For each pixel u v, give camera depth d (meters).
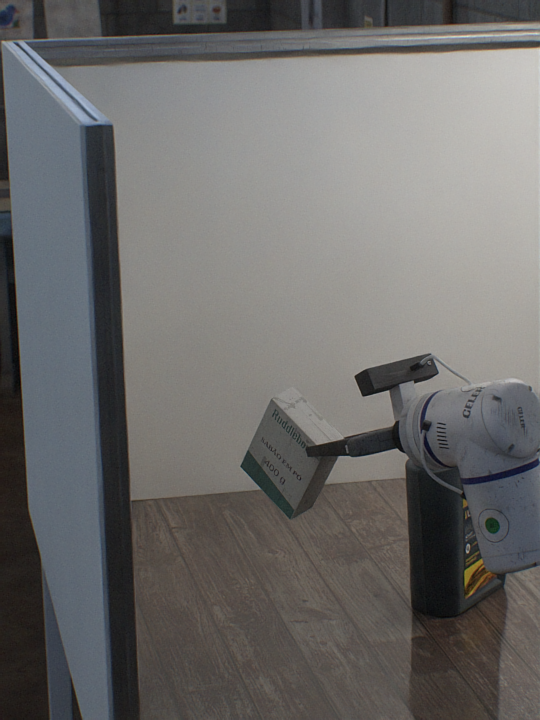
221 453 3.532
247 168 3.424
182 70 3.362
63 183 2.293
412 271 3.529
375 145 3.462
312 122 3.430
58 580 2.849
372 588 3.048
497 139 3.507
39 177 2.658
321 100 3.424
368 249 3.503
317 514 3.415
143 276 3.429
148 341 3.457
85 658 2.465
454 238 3.532
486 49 3.465
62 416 2.559
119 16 7.863
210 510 3.451
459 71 3.464
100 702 2.293
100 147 2.069
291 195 3.451
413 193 3.497
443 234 3.526
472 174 3.512
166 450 3.509
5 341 7.768
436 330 3.564
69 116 2.155
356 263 3.504
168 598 3.025
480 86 3.478
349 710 2.597
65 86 2.473
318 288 3.500
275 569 3.143
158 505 3.486
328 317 3.516
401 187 3.490
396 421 2.578
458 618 2.915
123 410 2.132
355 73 3.426
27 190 2.914
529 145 3.522
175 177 3.401
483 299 3.569
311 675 2.716
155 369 3.471
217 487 3.545
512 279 3.572
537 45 3.483
